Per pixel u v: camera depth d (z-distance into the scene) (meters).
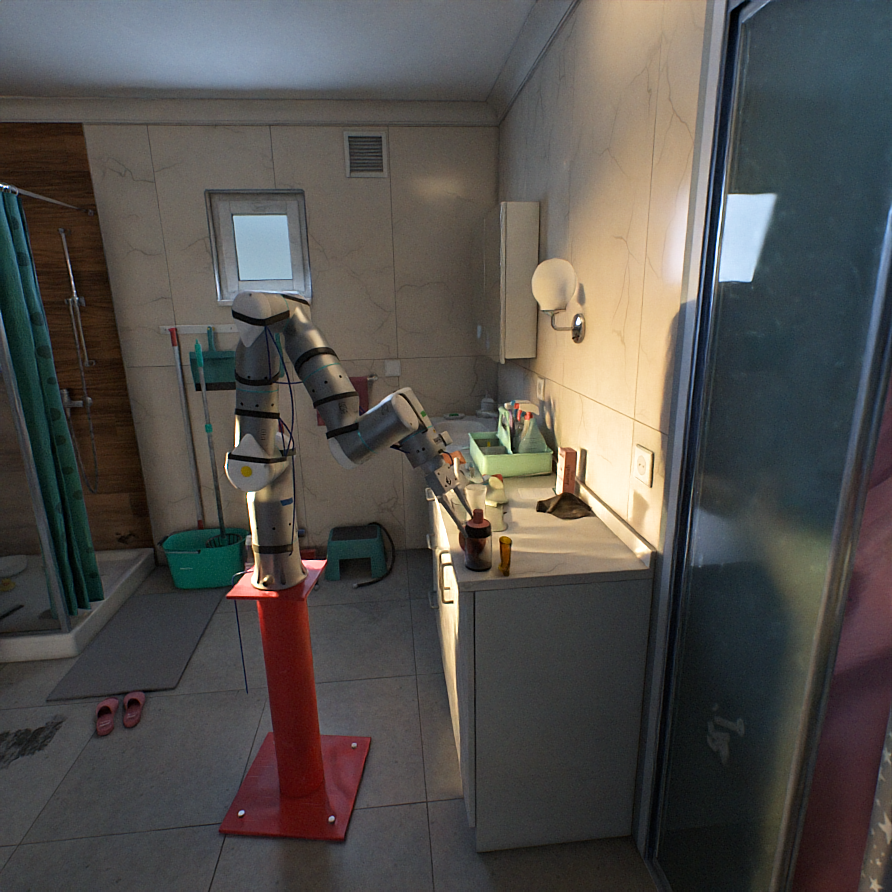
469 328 3.130
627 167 1.414
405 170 2.886
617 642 1.406
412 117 2.814
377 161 2.857
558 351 2.056
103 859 1.548
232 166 2.803
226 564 2.997
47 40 2.039
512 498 1.858
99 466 3.126
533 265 2.259
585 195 1.712
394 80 2.482
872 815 0.955
